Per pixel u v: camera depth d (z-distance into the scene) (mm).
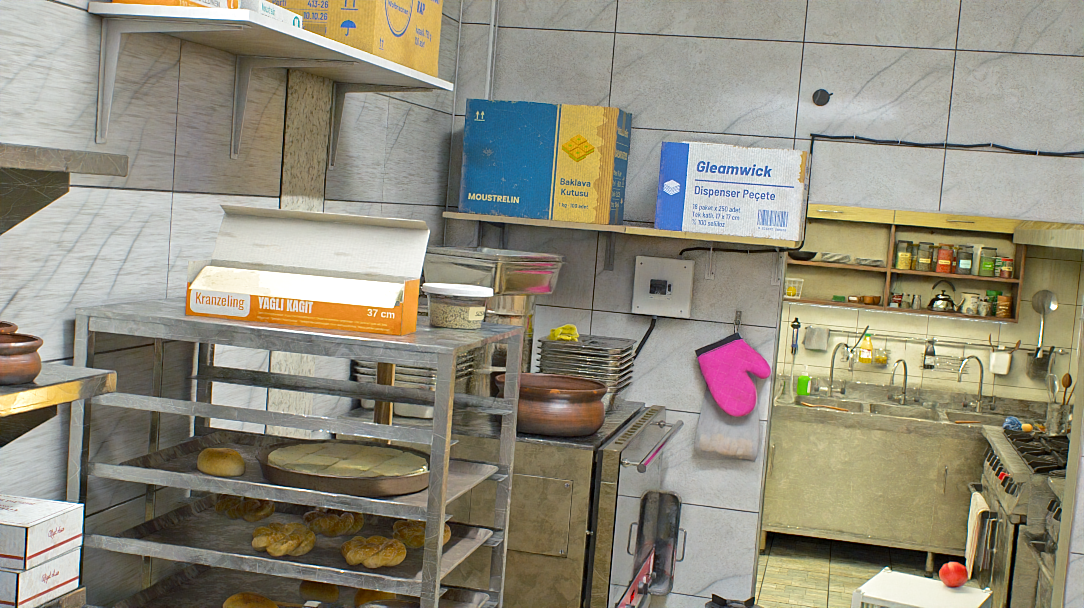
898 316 7764
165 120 2552
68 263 2280
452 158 4362
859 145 4117
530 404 3456
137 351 2534
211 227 2779
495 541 2585
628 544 3952
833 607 6470
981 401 7586
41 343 1694
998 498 6064
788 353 7920
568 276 4350
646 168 4270
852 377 7845
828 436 7243
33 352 1687
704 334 4261
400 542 2358
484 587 3460
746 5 4167
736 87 4190
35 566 1753
